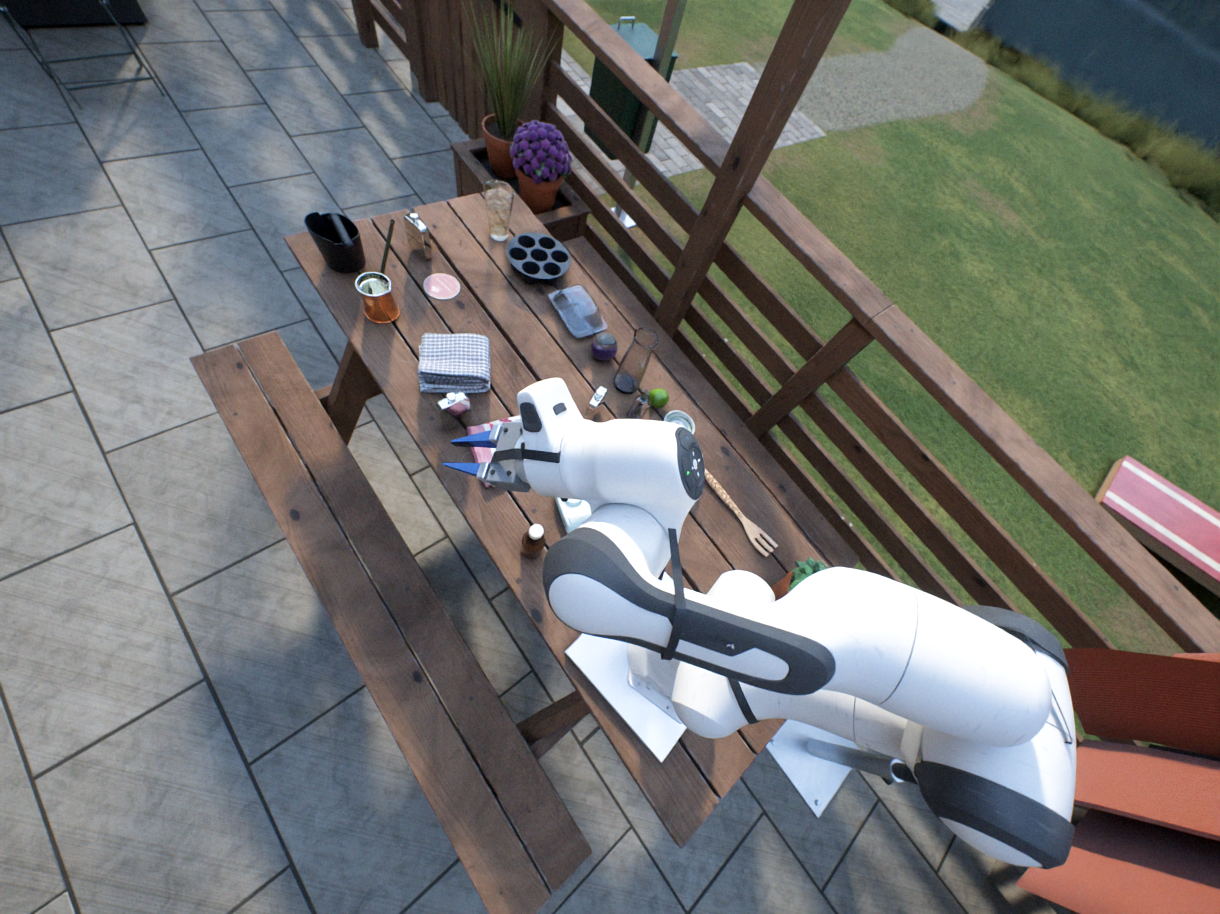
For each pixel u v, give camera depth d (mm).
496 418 1127
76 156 1984
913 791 1725
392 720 1063
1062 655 404
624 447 400
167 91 2273
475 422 1108
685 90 3639
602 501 456
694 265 1582
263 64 2532
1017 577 1339
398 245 1282
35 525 1397
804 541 1201
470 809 1030
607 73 2109
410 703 1086
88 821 1165
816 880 1519
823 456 1693
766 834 1540
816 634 340
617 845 1423
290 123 2392
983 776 361
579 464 425
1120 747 760
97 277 1778
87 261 1795
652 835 1457
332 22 2853
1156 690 719
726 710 584
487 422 1116
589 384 1252
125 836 1170
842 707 512
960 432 2692
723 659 351
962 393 1216
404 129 2596
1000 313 3394
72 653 1294
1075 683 817
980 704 323
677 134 1458
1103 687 781
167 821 1200
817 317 2817
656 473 389
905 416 2629
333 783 1316
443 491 1762
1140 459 3042
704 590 1072
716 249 1551
